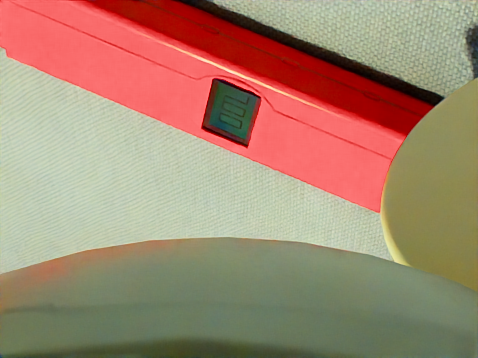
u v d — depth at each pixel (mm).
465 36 236
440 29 237
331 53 253
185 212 322
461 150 212
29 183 342
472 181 205
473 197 202
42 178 337
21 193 348
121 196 329
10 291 77
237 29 255
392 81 253
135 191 324
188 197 316
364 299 73
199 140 295
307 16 248
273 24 253
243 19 256
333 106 246
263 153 266
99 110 301
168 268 76
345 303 71
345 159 255
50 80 300
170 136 298
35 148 327
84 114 305
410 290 77
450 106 223
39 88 304
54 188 339
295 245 84
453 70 244
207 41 251
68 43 261
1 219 365
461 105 222
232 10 255
